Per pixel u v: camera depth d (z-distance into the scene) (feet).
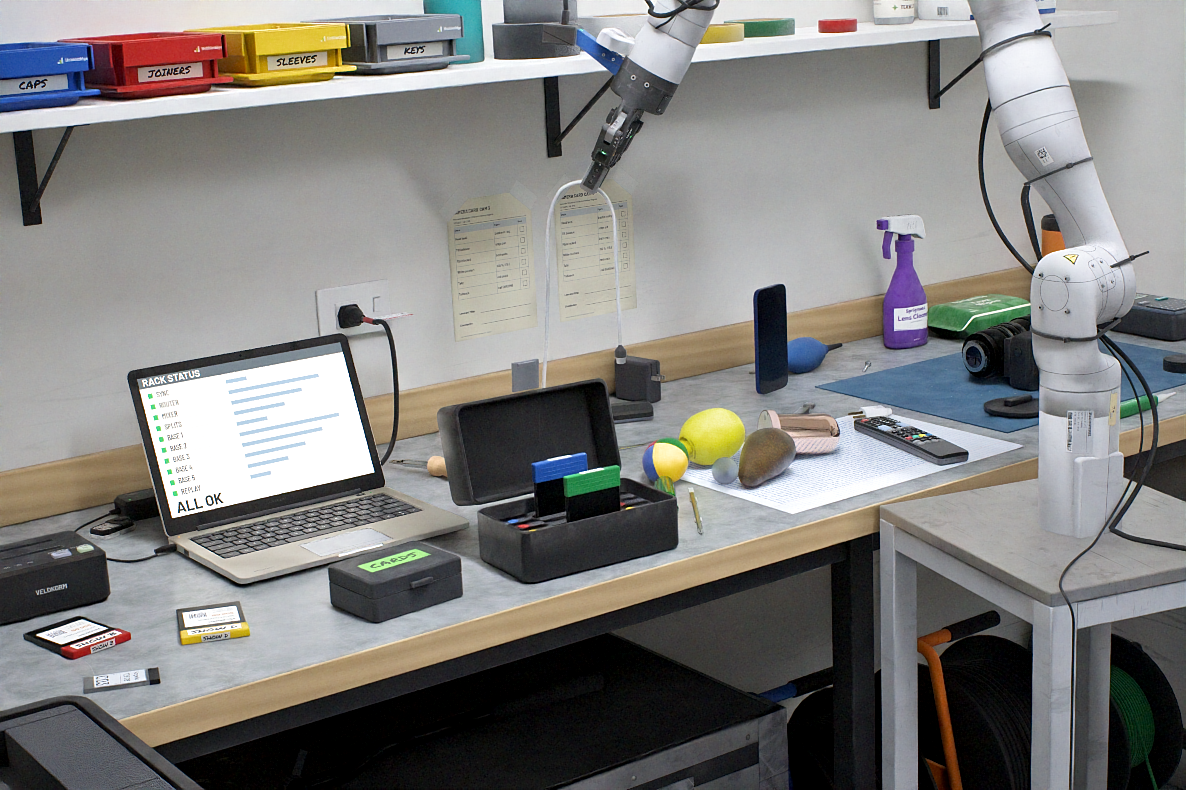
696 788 7.725
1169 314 10.253
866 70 10.471
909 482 7.942
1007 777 9.781
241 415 7.815
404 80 7.869
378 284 8.844
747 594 10.614
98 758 4.454
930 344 10.505
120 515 7.951
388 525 7.554
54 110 7.017
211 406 7.753
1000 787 9.834
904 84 10.660
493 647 6.875
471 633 6.596
